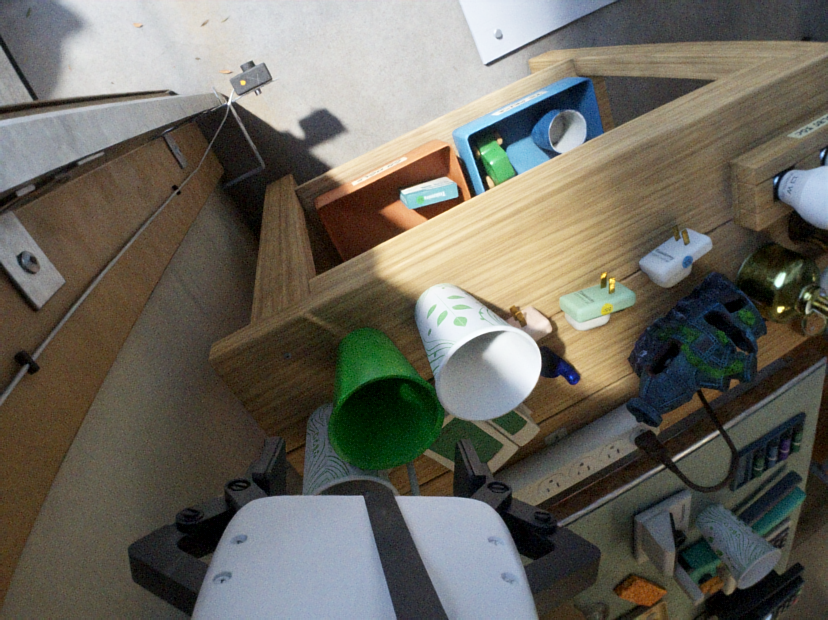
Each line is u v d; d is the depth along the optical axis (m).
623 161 0.410
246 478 0.195
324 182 0.884
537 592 0.145
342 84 0.999
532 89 0.910
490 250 0.413
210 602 0.115
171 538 0.162
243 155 1.008
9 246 0.255
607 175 0.411
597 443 0.514
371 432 0.370
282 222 0.714
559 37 1.070
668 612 0.809
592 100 0.872
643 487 0.594
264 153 1.017
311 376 0.420
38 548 0.203
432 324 0.362
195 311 0.547
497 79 1.077
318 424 0.410
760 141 0.439
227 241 0.831
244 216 1.062
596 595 0.691
